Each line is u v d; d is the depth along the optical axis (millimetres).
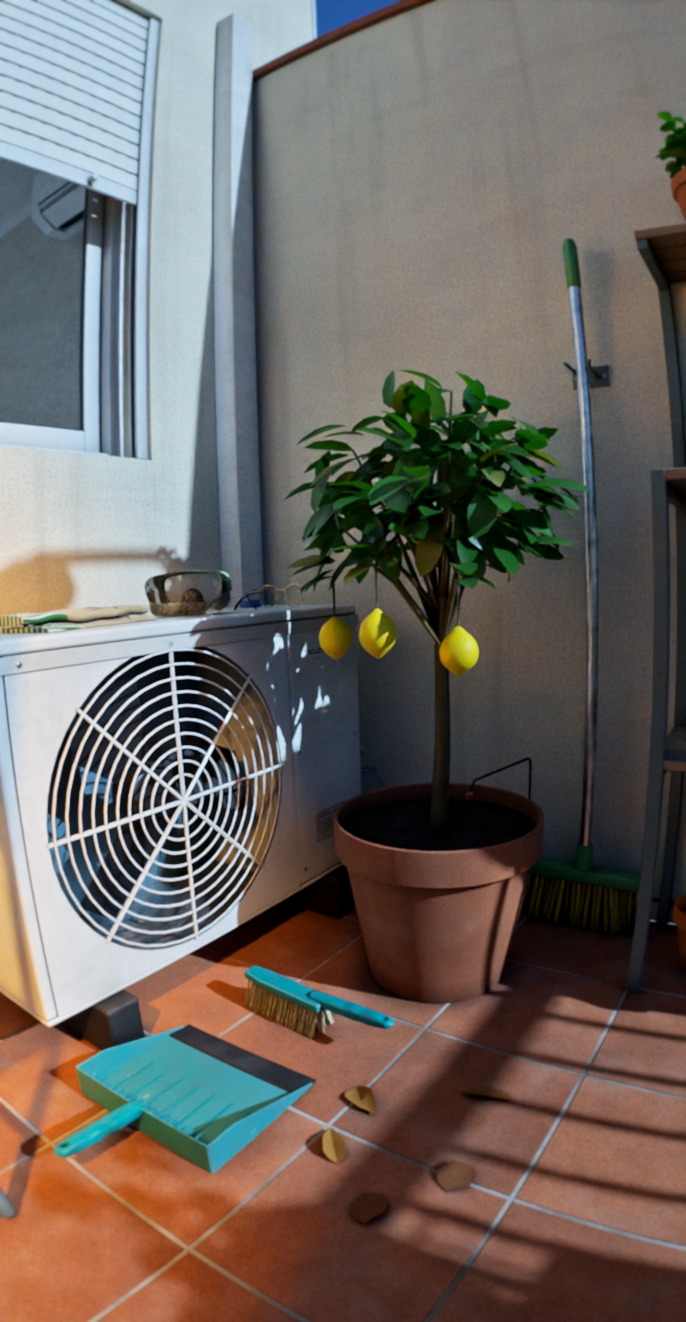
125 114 1278
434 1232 592
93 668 895
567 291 1167
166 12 1277
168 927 1121
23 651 808
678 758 951
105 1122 704
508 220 1203
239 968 1170
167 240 1409
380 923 1036
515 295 1227
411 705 1499
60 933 858
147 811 976
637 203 1053
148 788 1057
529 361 1237
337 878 1342
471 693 1412
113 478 1365
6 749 793
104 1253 556
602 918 1225
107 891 1012
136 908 1192
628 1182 624
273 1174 691
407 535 893
